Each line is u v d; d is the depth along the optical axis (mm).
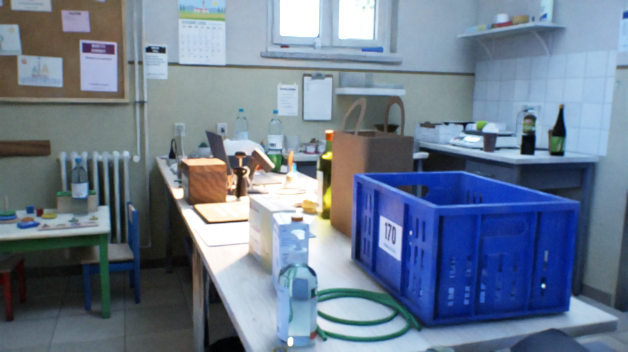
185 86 3439
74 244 2649
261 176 2570
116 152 3255
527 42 3582
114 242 3336
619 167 2946
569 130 3269
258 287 1126
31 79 3137
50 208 3292
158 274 3435
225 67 3503
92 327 2646
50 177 3264
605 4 2997
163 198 3505
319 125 3778
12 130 3158
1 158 3162
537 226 975
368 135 1676
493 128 3088
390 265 1114
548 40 3405
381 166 1415
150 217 3497
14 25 3067
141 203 3464
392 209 1098
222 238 1489
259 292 1098
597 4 3047
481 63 4047
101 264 2699
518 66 3671
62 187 3160
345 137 1530
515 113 3649
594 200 3111
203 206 1863
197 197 1937
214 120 3533
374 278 1168
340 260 1321
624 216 2920
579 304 1064
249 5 3491
